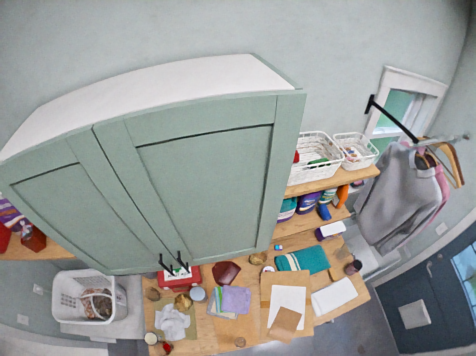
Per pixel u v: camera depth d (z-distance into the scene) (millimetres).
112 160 335
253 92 321
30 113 407
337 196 1024
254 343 902
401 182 890
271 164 444
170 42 454
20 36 242
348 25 477
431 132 1005
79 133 273
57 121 314
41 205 367
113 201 414
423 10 375
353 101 736
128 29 389
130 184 390
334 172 749
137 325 1055
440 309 870
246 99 313
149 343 815
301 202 987
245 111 330
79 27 327
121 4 327
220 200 513
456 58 548
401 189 895
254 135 384
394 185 932
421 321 1037
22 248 574
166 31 427
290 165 461
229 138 376
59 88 429
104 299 1134
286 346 1553
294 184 723
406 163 813
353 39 519
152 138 326
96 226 480
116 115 293
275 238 973
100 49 401
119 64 456
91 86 440
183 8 388
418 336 1027
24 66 317
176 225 556
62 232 465
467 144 703
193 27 437
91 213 437
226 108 318
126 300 1166
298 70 599
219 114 324
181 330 954
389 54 567
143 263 717
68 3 258
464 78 575
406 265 1362
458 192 830
